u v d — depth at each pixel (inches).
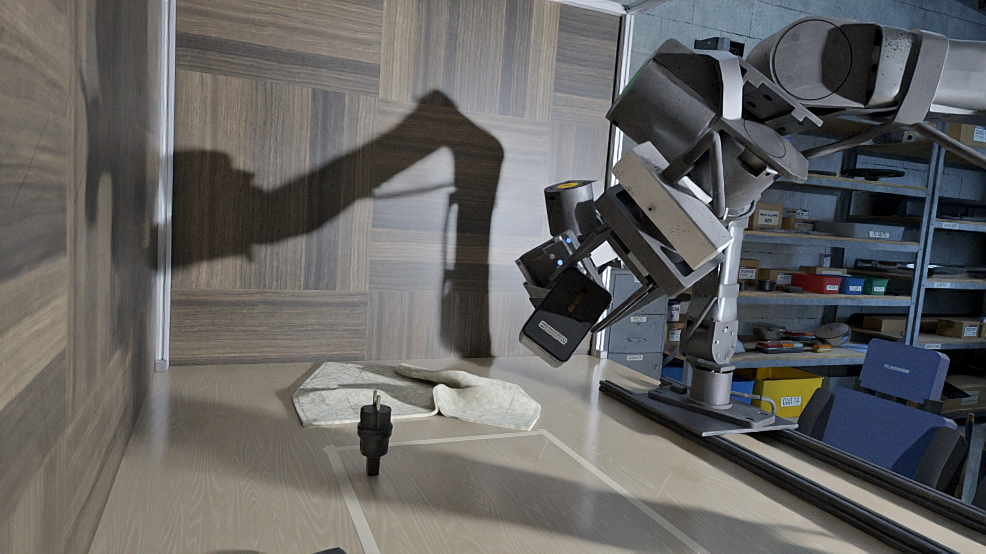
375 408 29.37
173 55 41.92
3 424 12.51
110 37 23.03
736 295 38.80
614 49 55.63
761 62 17.84
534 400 42.39
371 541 23.72
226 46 43.75
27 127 13.47
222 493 26.65
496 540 24.46
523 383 47.07
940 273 162.28
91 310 20.88
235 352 46.41
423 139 49.94
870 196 181.85
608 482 30.57
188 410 36.24
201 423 34.38
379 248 49.63
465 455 32.59
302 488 27.61
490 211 52.92
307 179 46.89
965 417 171.64
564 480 30.44
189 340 45.10
